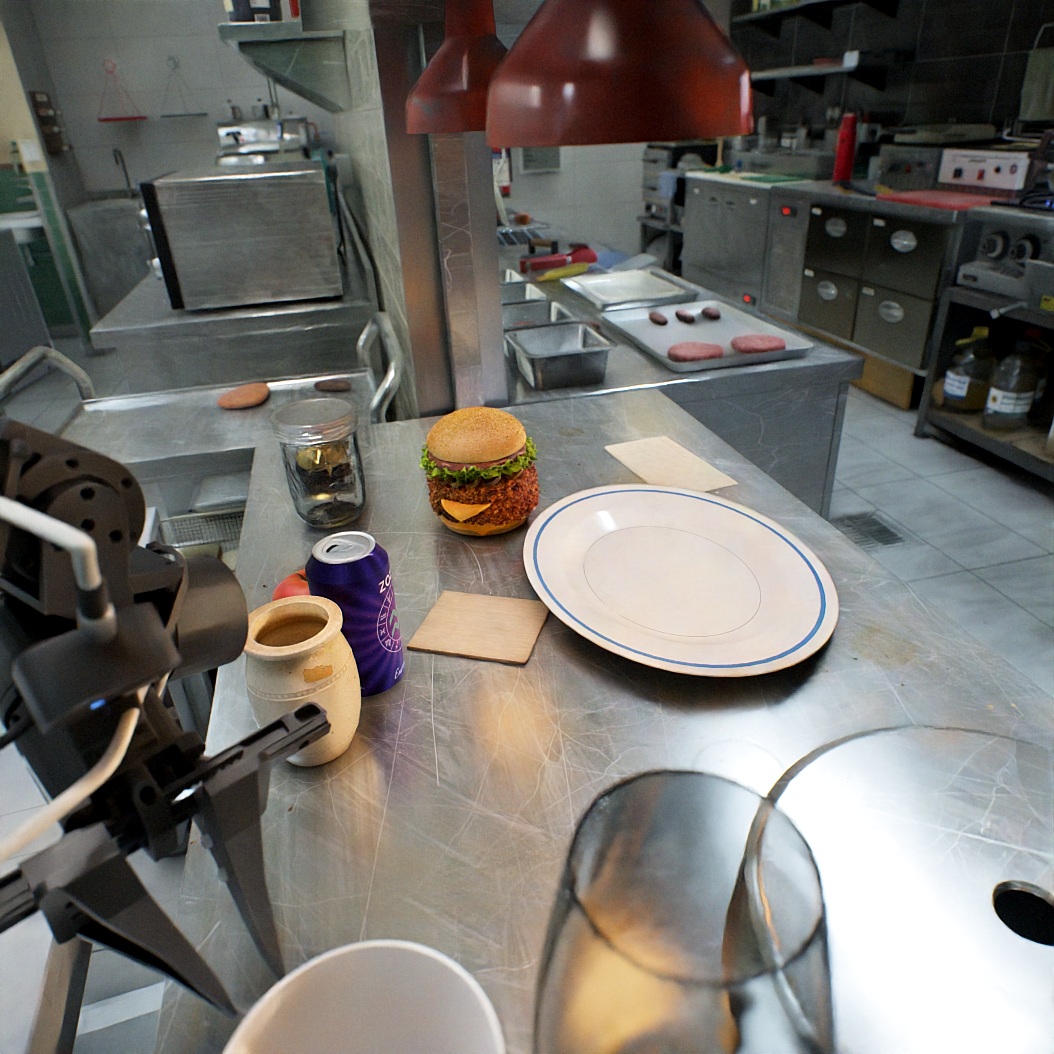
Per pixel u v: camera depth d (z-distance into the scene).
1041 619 2.110
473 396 1.080
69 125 5.001
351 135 2.014
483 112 0.686
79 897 0.282
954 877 0.360
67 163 4.919
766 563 0.713
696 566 0.727
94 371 4.744
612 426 1.067
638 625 0.649
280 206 1.765
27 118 4.415
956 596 2.224
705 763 0.519
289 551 0.802
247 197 1.741
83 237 4.790
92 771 0.290
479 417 0.777
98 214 4.734
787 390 1.343
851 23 4.421
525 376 1.331
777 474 1.419
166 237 1.740
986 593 2.229
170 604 0.382
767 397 1.339
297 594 0.631
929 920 0.342
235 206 1.744
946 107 3.854
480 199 1.035
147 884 1.508
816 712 0.556
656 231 6.226
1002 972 0.320
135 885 0.294
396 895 0.443
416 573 0.751
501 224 3.084
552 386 1.274
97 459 0.329
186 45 4.957
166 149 5.186
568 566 0.724
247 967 0.409
